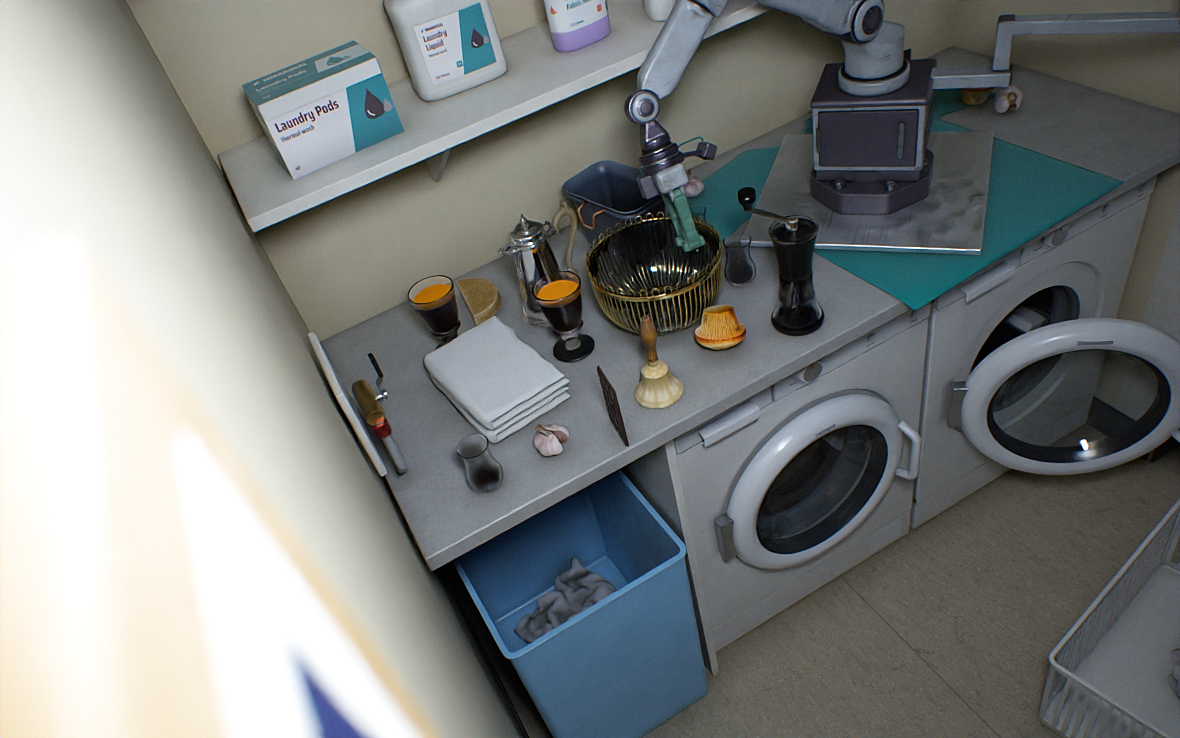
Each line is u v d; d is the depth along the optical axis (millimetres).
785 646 1987
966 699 1811
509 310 1655
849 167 1593
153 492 120
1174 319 1889
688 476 1572
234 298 578
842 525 1864
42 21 377
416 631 634
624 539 1984
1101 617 1731
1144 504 2057
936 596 1998
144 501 114
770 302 1502
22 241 188
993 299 1720
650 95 1261
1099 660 1808
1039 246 1685
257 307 729
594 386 1439
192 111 1385
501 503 1289
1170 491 2067
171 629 100
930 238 1510
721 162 1899
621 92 1729
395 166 1281
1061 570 1978
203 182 873
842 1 1364
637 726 1858
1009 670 1836
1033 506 2118
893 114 1488
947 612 1963
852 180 1614
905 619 1972
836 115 1527
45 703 76
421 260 1727
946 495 2105
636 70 1717
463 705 707
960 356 1780
